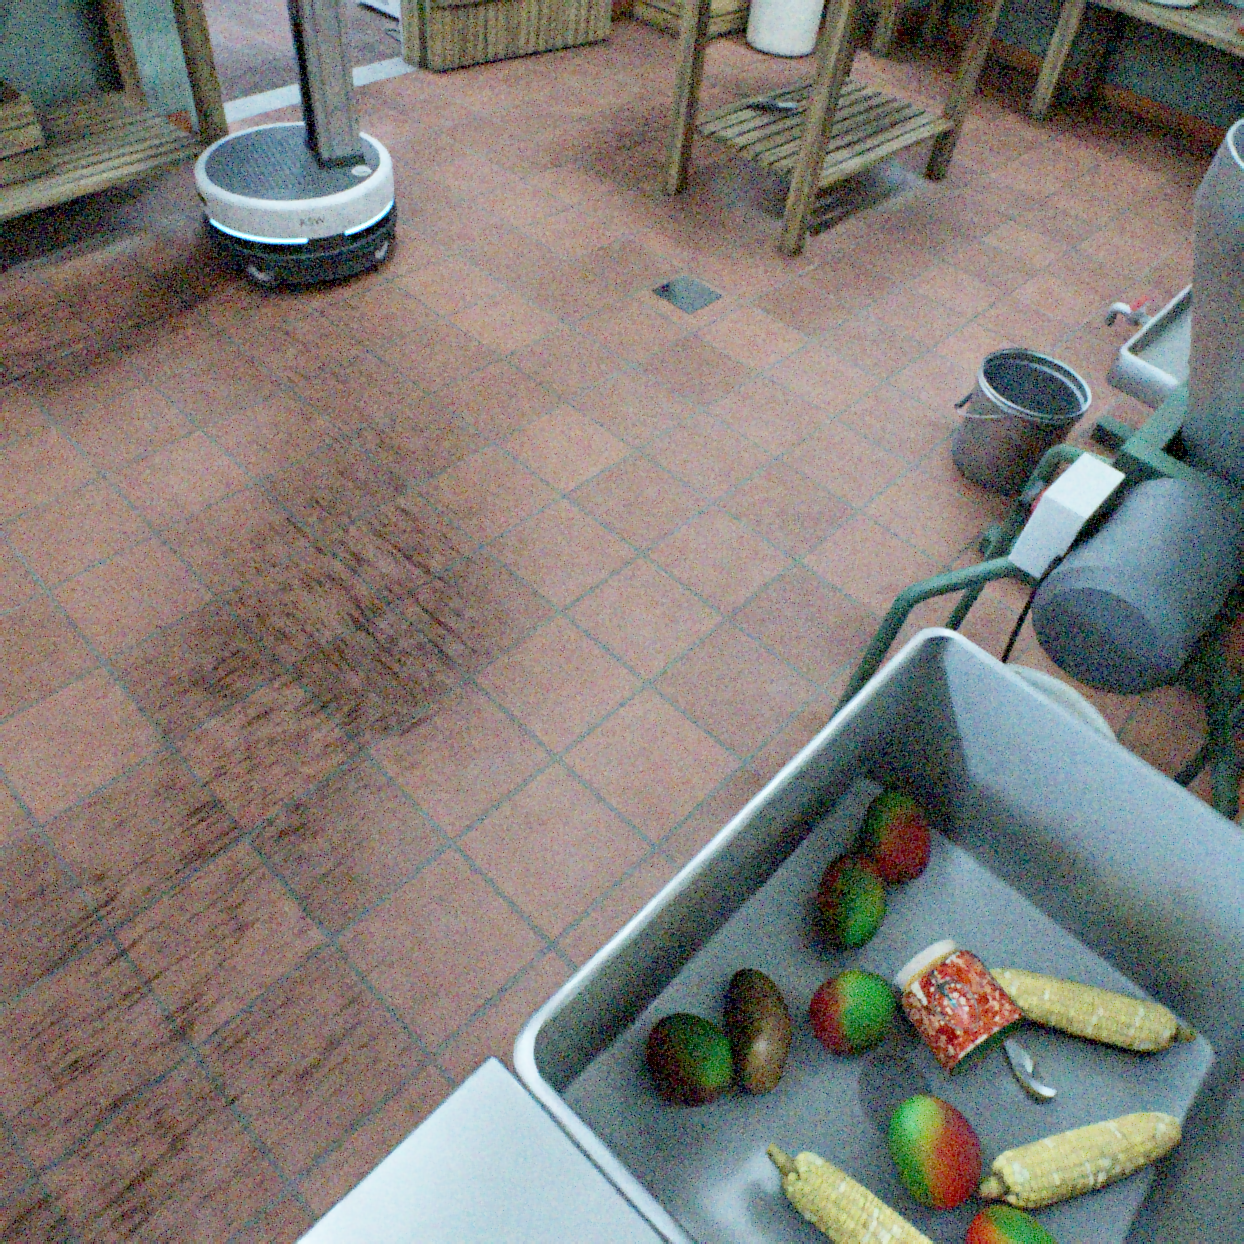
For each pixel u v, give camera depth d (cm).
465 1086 56.0
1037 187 345.3
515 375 241.5
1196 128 393.5
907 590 119.6
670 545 206.5
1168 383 171.9
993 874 94.9
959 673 84.3
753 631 192.5
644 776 168.4
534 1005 140.9
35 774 158.1
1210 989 81.8
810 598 199.7
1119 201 344.7
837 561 207.6
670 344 256.3
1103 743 76.9
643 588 197.6
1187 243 327.5
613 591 196.4
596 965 61.5
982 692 83.5
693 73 283.8
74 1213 117.7
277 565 193.4
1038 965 89.2
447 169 313.0
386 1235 50.6
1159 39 386.6
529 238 287.3
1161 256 318.6
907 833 90.1
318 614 186.0
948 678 85.6
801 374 252.4
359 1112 129.2
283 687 174.2
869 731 87.6
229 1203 120.4
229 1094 129.1
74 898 145.0
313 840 155.1
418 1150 53.5
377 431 223.0
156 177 295.5
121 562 190.4
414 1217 51.3
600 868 156.3
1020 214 328.7
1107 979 88.8
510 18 369.2
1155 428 104.3
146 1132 124.9
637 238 292.7
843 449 233.2
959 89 316.0
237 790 159.8
